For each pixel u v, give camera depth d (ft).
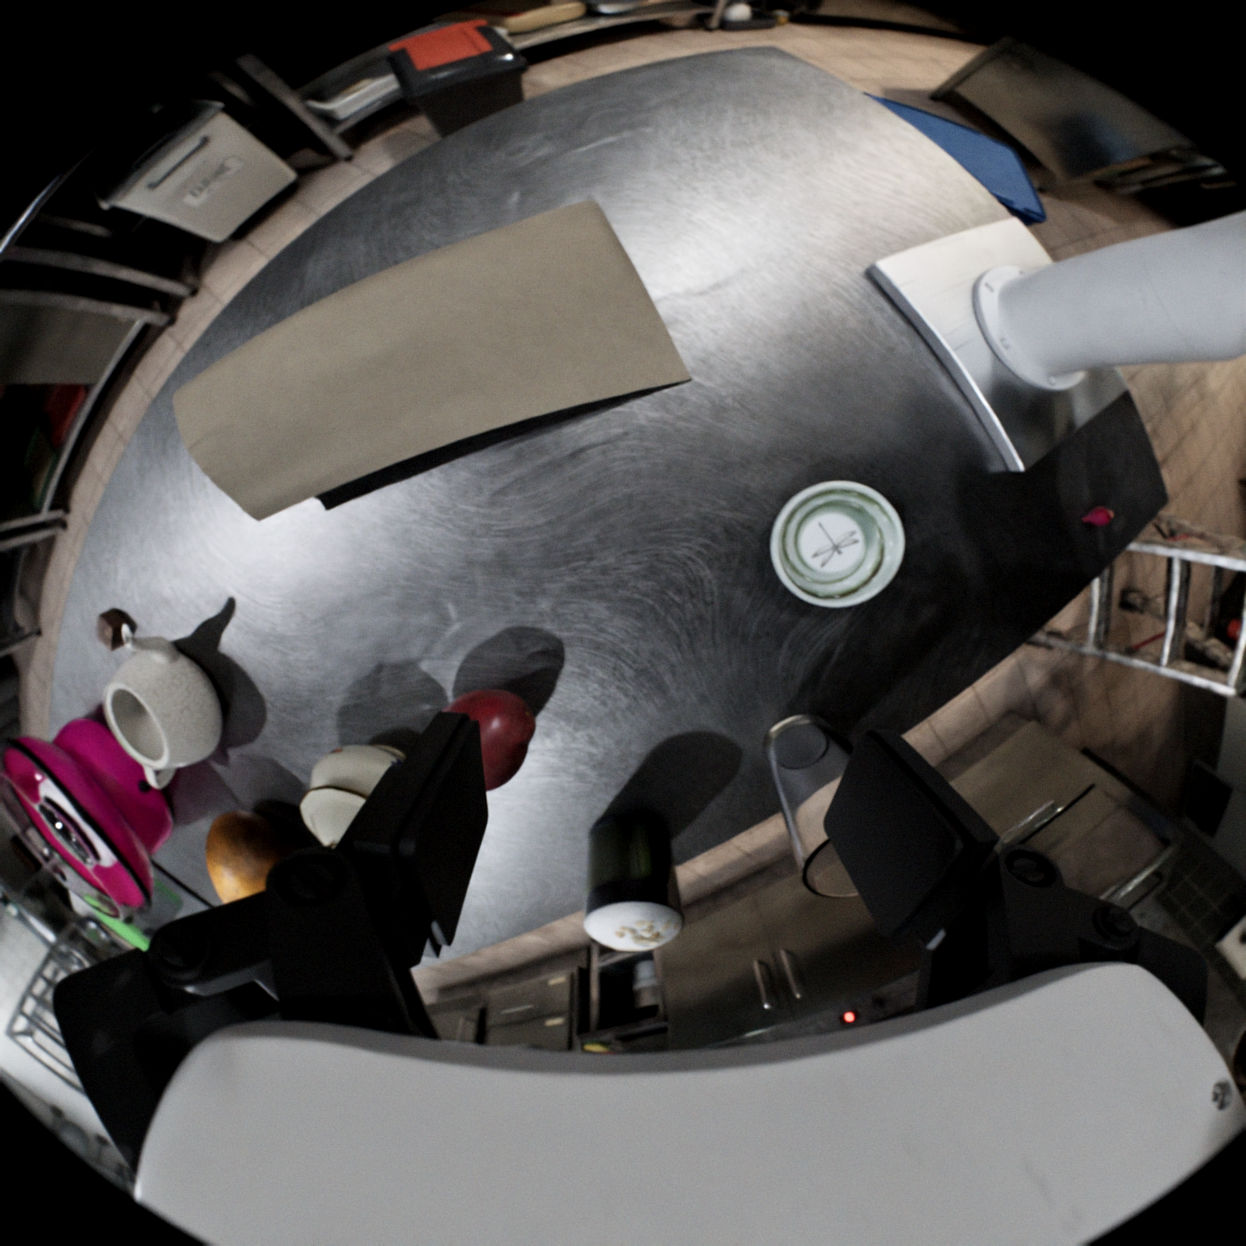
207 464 0.618
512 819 1.323
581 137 0.532
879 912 0.236
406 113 1.486
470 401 0.769
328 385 0.639
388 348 0.645
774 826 5.357
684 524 1.002
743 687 1.179
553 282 0.685
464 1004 6.104
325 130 1.102
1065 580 1.104
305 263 0.626
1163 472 3.615
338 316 0.585
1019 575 1.090
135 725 0.956
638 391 0.873
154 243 1.546
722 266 0.745
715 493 0.976
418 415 0.751
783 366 0.857
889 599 1.101
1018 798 3.850
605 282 0.720
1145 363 0.473
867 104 0.406
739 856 5.550
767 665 1.157
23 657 3.598
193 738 0.942
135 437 0.737
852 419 0.912
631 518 0.990
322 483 0.774
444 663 1.104
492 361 0.734
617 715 1.191
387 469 0.900
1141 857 2.282
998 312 0.695
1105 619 3.410
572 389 0.815
